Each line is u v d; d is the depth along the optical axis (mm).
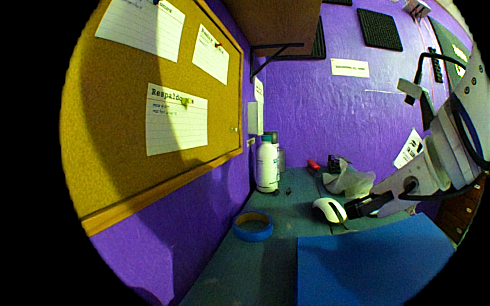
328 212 308
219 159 277
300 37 470
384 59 750
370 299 57
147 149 119
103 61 56
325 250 156
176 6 128
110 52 61
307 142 834
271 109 850
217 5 254
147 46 105
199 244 196
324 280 107
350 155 807
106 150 68
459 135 60
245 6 300
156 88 130
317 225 299
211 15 212
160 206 137
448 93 664
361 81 780
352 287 86
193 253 172
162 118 143
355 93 789
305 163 840
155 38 113
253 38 474
